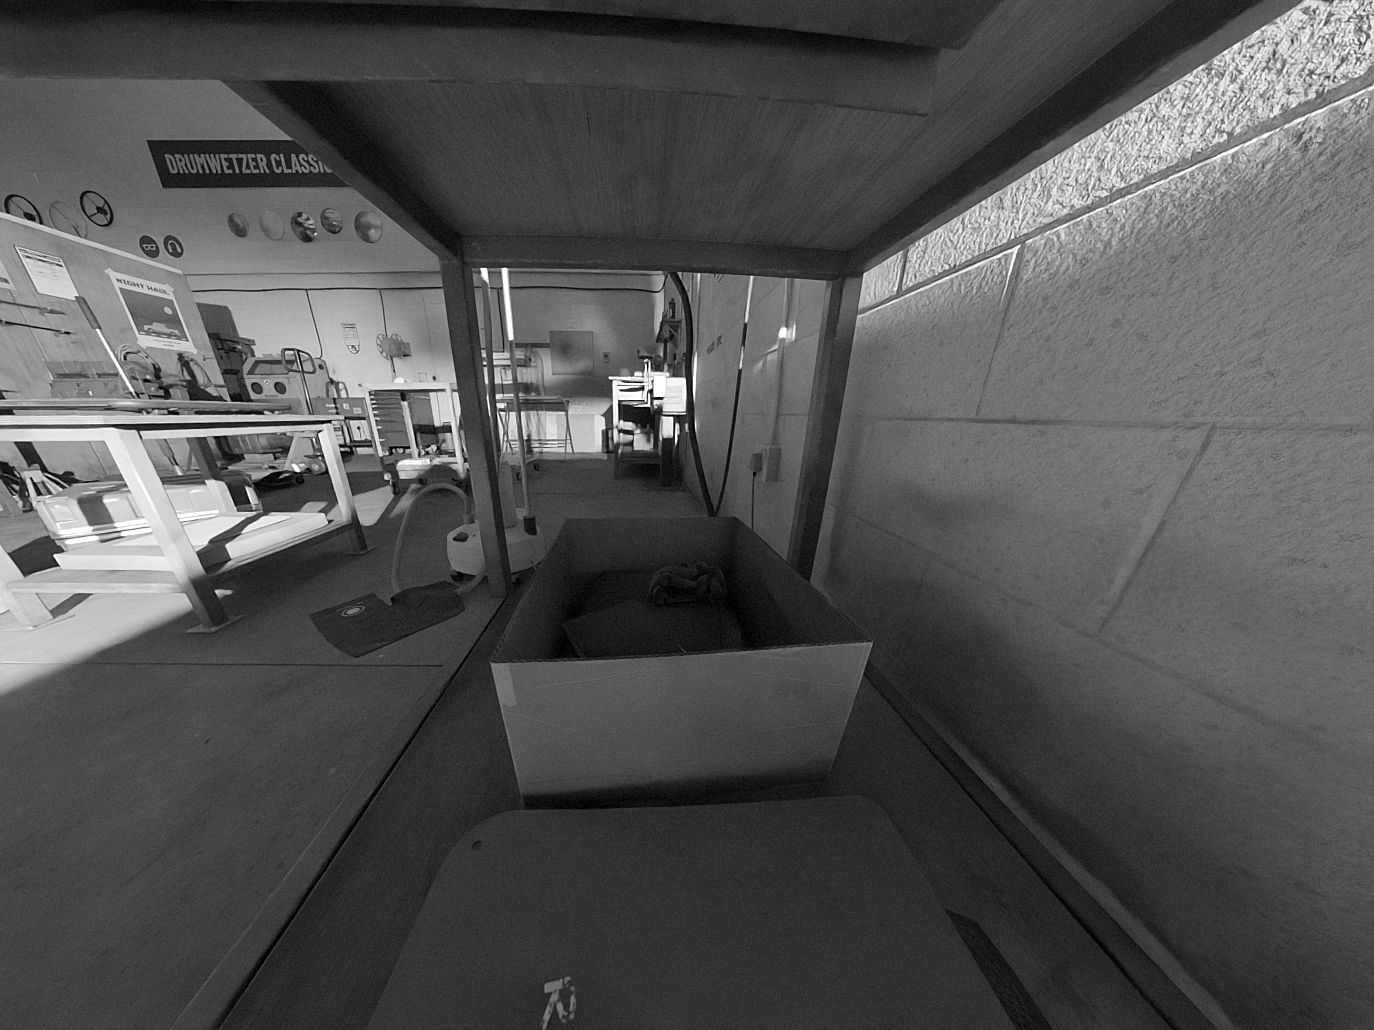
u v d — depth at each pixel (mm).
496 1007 192
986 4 101
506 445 5433
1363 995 171
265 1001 207
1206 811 231
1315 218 189
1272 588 207
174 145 3871
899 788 352
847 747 401
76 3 108
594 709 292
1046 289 333
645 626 463
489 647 577
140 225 4132
